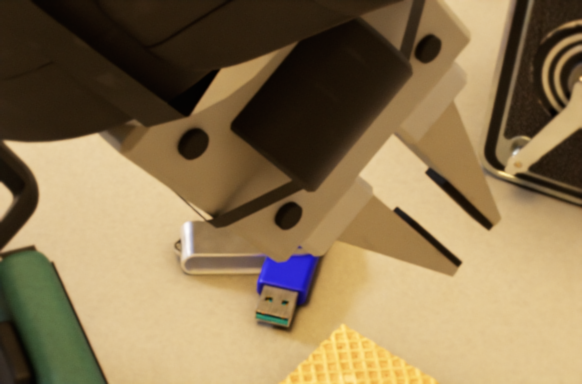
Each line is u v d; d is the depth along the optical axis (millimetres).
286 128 290
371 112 297
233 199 305
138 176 595
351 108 293
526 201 600
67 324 426
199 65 233
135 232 573
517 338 550
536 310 560
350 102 292
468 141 366
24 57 224
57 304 430
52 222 574
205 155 292
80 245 567
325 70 290
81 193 586
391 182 603
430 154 357
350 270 568
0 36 219
